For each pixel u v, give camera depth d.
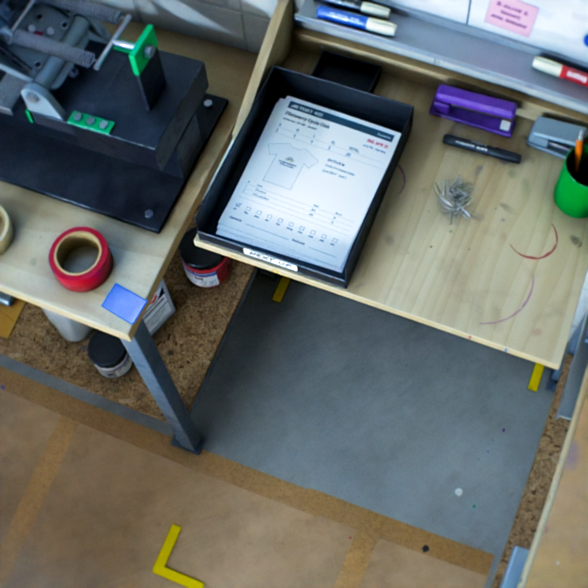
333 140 1.593
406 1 1.477
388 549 2.252
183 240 2.249
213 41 1.792
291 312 2.528
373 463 2.346
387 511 2.293
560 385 2.201
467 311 1.458
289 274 1.502
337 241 1.511
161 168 1.519
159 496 2.330
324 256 1.501
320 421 2.398
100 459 2.376
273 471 2.348
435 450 2.353
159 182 1.647
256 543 2.271
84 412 2.430
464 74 1.596
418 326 2.497
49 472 2.364
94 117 1.492
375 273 1.492
